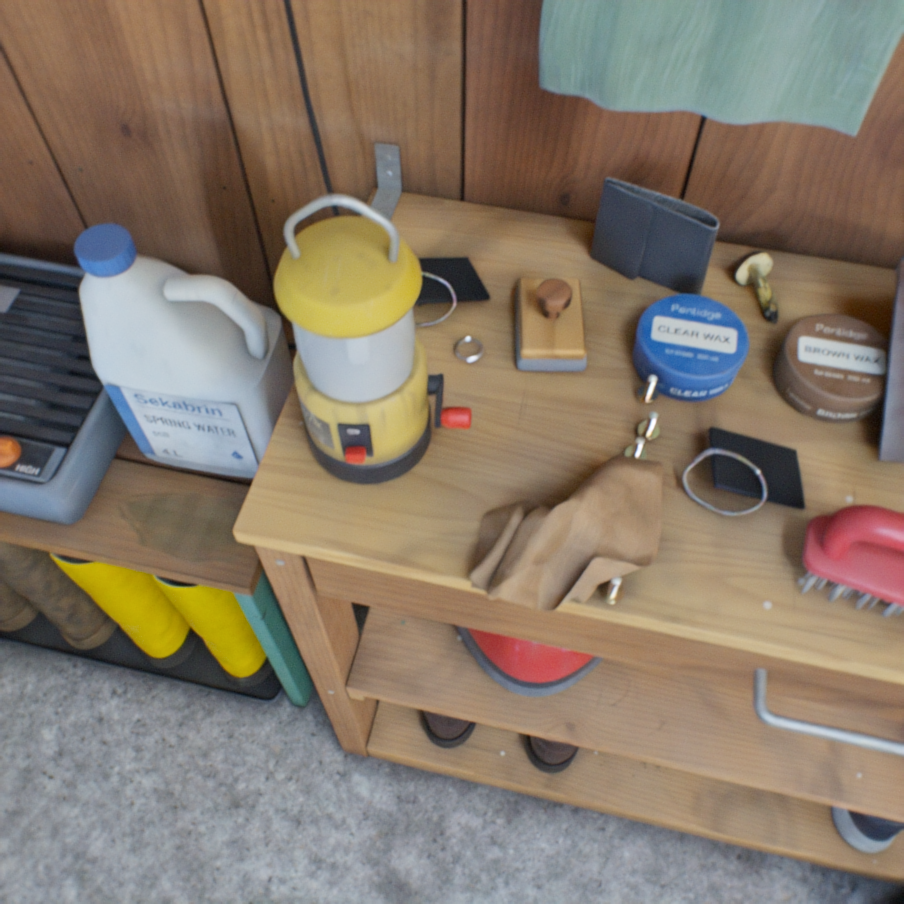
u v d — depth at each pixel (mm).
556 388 745
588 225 850
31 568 1115
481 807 1224
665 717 963
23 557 1090
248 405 848
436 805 1226
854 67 578
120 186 967
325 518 679
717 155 763
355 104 805
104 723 1289
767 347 768
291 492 692
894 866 1132
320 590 752
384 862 1187
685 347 722
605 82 620
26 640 1353
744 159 760
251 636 1199
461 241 839
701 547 665
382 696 978
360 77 780
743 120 624
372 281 538
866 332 729
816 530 632
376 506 685
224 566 909
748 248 833
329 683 982
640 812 1168
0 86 886
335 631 882
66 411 991
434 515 680
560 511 600
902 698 661
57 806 1227
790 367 712
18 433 919
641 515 630
